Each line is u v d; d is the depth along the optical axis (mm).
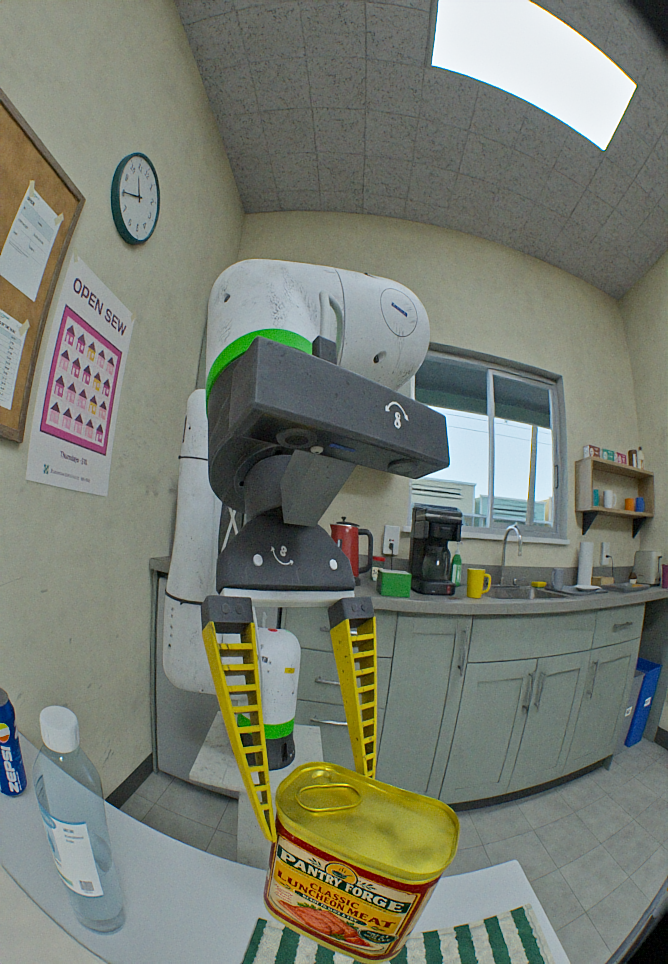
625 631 1072
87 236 801
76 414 896
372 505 1913
